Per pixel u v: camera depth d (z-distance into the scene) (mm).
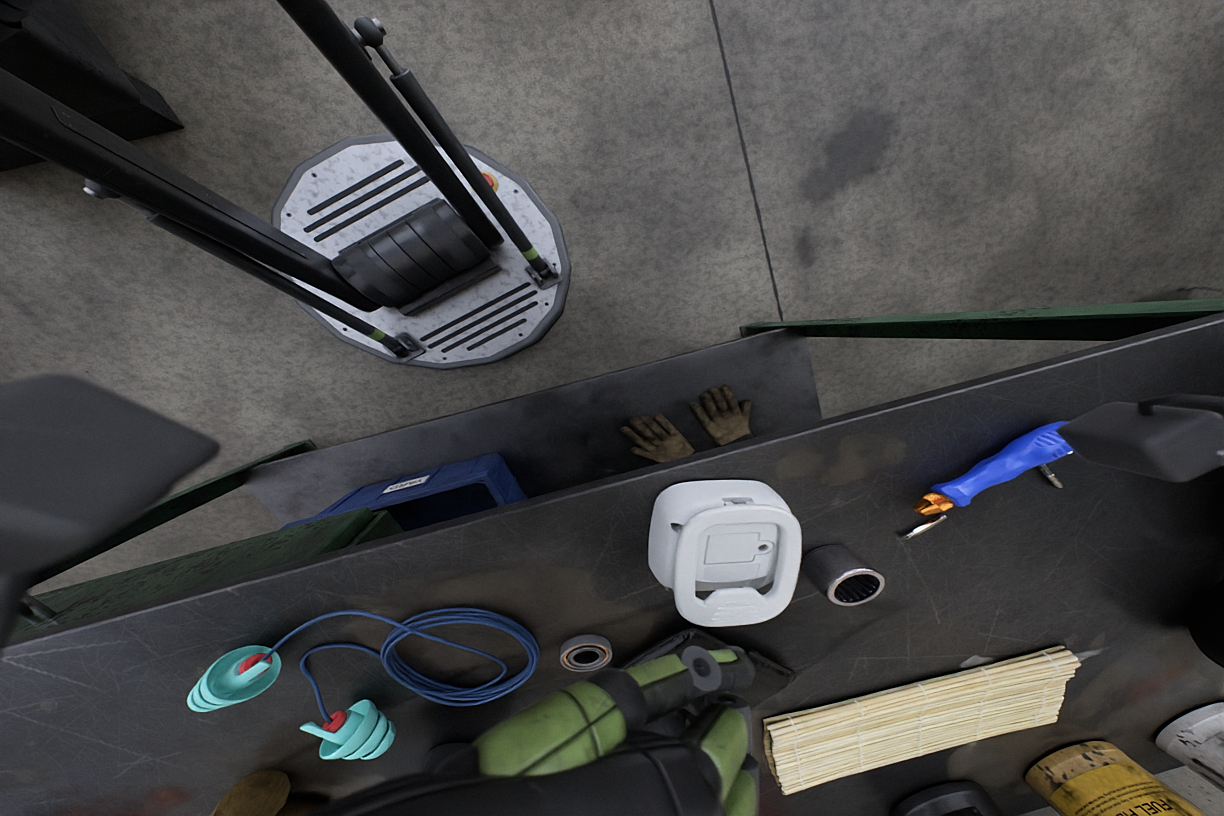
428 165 452
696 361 865
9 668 186
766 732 281
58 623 256
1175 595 286
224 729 219
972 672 282
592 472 940
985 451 210
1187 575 278
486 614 204
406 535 191
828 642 256
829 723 274
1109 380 202
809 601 239
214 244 442
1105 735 360
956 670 288
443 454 874
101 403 51
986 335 507
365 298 609
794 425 961
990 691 287
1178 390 211
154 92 718
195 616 188
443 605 204
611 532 200
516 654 225
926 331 586
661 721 170
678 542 167
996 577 252
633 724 108
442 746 244
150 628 187
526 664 229
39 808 224
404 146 423
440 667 221
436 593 201
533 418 868
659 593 220
